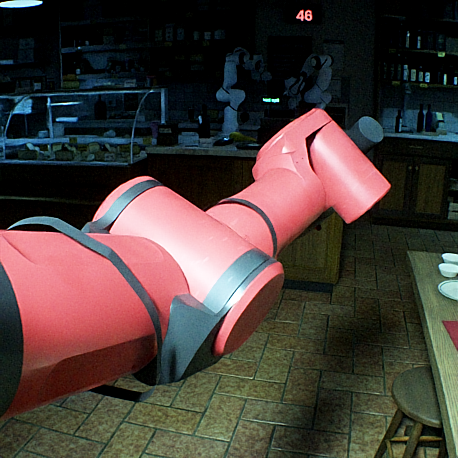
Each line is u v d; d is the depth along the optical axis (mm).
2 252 199
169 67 5230
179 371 305
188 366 307
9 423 1981
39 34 5648
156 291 282
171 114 5499
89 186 3190
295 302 3123
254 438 1926
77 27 5479
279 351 2567
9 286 189
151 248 314
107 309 239
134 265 275
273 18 4883
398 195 4512
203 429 1985
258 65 4459
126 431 1968
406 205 4511
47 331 201
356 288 3309
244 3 4761
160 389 2256
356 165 510
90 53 5539
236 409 2110
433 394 1427
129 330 256
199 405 2141
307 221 459
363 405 2101
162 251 316
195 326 298
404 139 4331
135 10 5039
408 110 4784
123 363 268
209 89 5306
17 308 188
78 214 3275
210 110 5047
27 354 190
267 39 4971
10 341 182
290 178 455
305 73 4138
